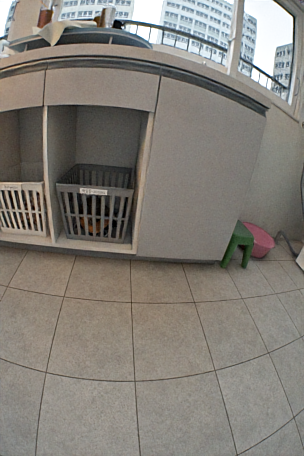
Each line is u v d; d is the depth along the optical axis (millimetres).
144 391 441
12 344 442
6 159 763
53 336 521
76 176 960
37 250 840
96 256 896
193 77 501
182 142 608
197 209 754
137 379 470
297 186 1238
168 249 845
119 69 460
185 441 320
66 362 463
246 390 443
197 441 318
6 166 776
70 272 780
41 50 364
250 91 502
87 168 980
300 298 841
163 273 889
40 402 335
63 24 321
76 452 253
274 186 1223
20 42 334
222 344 601
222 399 425
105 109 865
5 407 272
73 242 819
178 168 657
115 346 550
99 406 380
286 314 736
